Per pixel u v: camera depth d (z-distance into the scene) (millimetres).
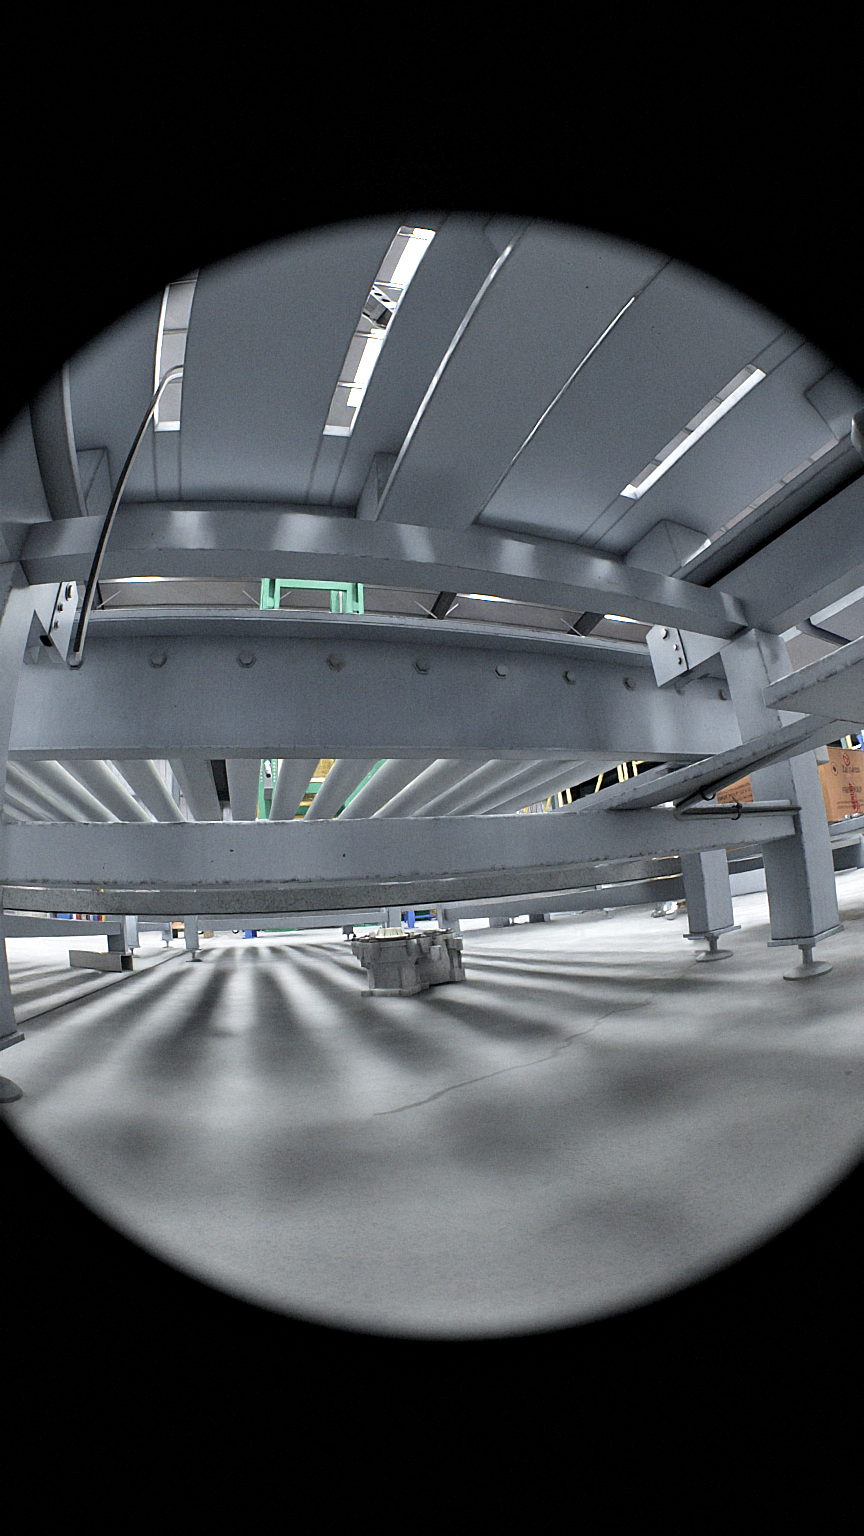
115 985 1234
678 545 832
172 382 9125
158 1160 265
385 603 19293
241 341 437
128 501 650
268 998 1120
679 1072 403
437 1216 224
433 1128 362
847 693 246
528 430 506
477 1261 174
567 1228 195
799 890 633
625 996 800
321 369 508
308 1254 178
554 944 2003
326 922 2487
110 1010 849
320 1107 418
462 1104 414
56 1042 537
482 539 582
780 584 657
